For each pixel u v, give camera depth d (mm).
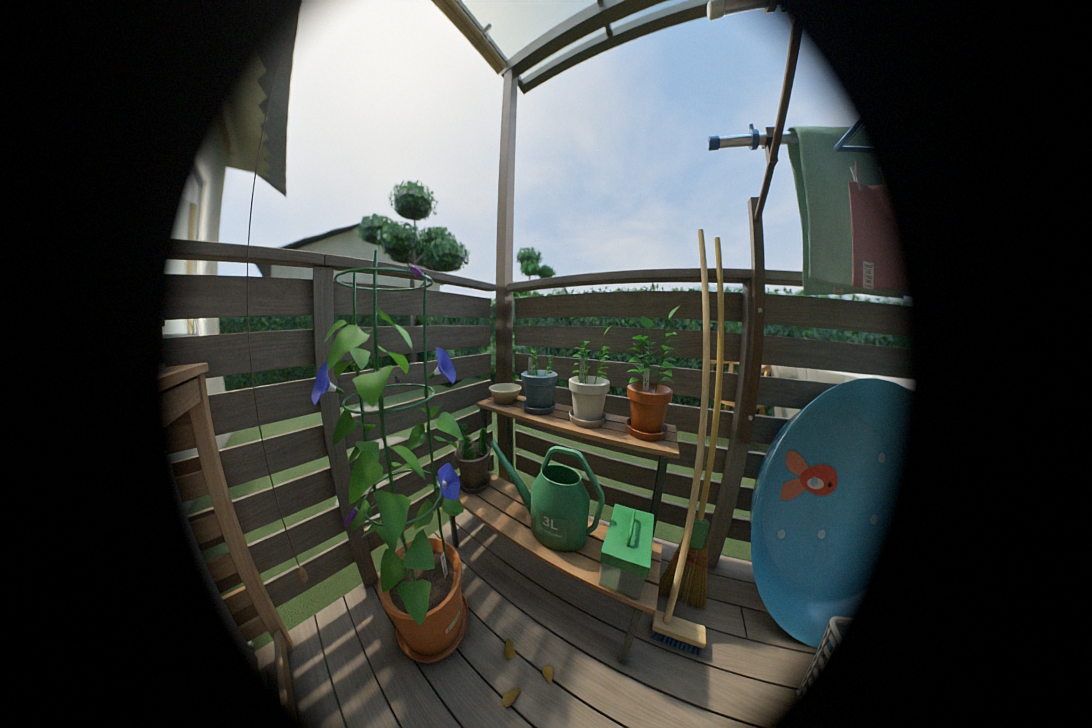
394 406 783
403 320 5400
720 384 610
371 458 363
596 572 527
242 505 324
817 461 473
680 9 622
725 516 662
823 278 323
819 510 442
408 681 382
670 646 469
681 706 317
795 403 549
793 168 361
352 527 456
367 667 378
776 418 594
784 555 488
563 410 963
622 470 973
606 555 470
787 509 513
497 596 688
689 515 550
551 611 639
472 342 1139
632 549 470
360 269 335
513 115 1110
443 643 475
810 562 425
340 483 569
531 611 639
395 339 776
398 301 774
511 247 1216
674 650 455
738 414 639
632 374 922
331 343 549
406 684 373
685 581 611
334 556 542
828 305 456
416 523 583
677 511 830
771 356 598
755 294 554
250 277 348
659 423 662
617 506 626
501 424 1291
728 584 597
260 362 388
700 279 703
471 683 413
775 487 553
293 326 3130
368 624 492
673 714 306
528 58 980
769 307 589
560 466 699
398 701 330
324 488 541
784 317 559
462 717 333
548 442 1197
